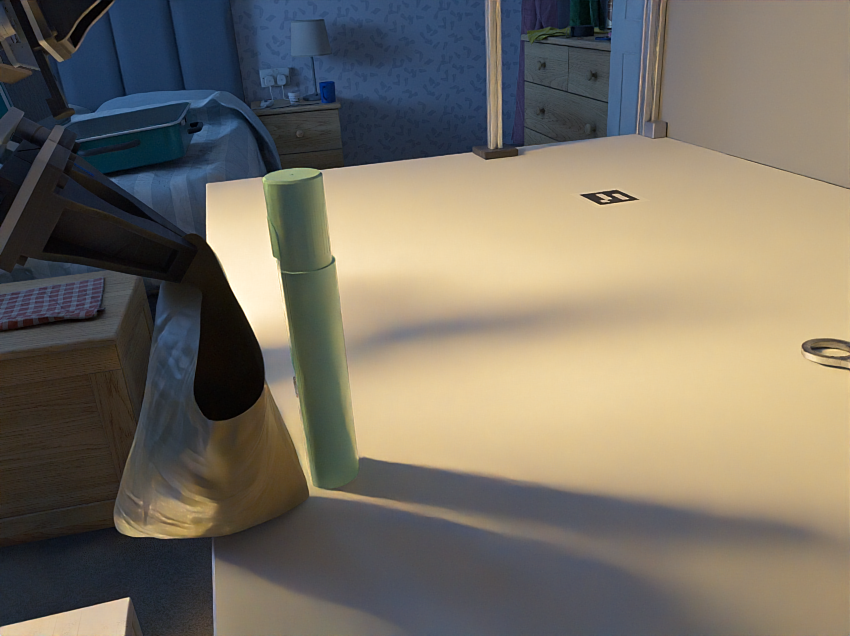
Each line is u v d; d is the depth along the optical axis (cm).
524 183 99.2
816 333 53.1
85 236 29.5
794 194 87.3
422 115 381.4
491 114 113.9
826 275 63.2
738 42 102.7
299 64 356.6
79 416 141.5
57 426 141.2
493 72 111.3
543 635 29.6
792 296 59.5
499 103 113.5
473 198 93.4
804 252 68.8
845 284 61.2
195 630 125.8
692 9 111.2
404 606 31.5
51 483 145.8
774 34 95.8
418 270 70.0
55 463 144.3
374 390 49.0
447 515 36.8
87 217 29.2
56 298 152.9
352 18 353.8
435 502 37.8
